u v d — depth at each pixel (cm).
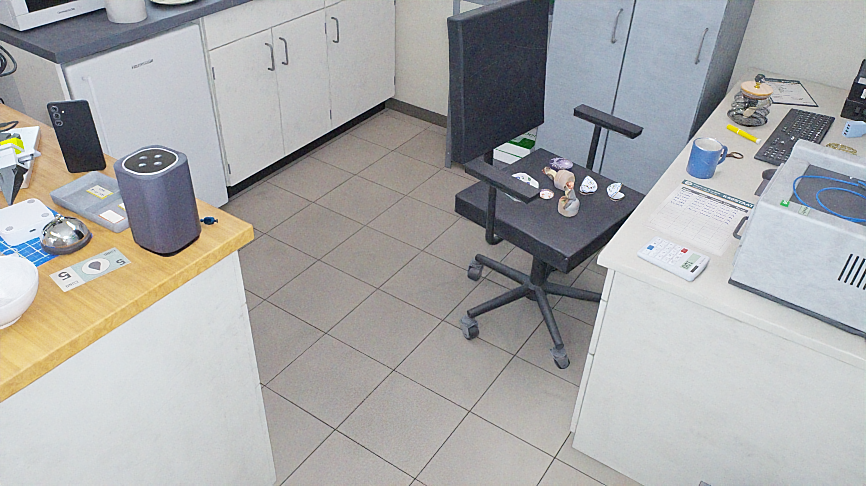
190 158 276.2
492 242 217.9
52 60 216.2
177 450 145.0
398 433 212.8
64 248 125.4
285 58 301.6
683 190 193.0
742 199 190.7
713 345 164.0
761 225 148.3
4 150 123.0
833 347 145.1
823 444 160.2
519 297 248.3
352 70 344.2
